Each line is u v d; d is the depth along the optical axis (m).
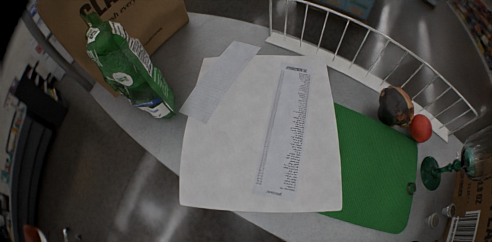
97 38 0.111
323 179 0.273
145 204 1.160
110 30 0.112
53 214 0.957
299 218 0.259
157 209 1.156
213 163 0.277
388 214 0.256
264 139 0.290
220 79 0.326
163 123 0.302
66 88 1.599
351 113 0.310
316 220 0.258
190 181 0.271
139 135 0.294
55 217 0.953
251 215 0.260
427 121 0.261
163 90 0.265
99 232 1.030
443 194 0.267
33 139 0.803
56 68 1.423
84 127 1.355
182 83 0.330
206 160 0.278
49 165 1.162
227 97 0.313
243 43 0.363
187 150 0.283
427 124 0.259
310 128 0.298
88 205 1.096
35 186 0.874
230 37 0.372
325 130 0.297
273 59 0.348
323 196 0.265
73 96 1.520
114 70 0.155
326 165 0.279
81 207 1.076
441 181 0.276
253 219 0.258
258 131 0.294
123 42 0.135
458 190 0.251
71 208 1.049
